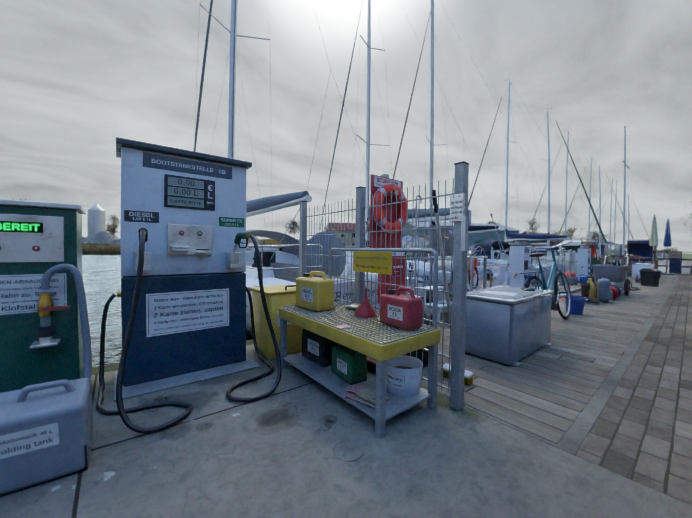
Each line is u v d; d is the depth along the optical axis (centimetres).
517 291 285.9
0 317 152.6
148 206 196.6
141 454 129.2
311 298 216.4
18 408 110.0
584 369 229.2
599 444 138.2
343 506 105.1
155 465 122.9
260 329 259.1
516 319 239.1
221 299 228.4
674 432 145.6
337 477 119.1
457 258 170.4
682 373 218.4
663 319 399.2
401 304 167.4
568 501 106.0
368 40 1258.2
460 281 168.9
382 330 169.8
